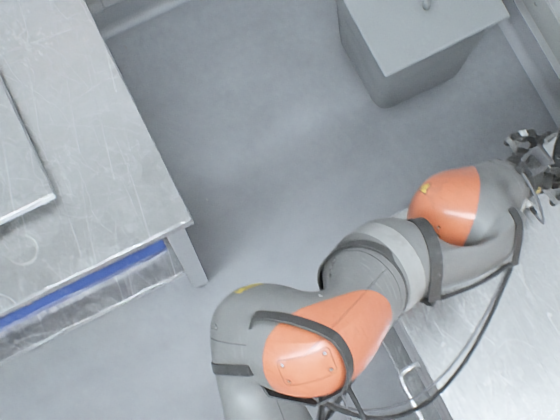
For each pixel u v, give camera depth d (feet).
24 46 7.989
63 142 7.835
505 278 5.999
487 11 9.214
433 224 5.940
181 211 7.715
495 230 5.880
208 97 10.638
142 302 10.241
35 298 7.662
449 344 7.161
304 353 5.055
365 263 5.449
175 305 10.229
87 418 10.030
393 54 9.152
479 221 5.895
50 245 7.683
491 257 5.850
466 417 7.063
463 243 5.953
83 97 7.901
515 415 7.059
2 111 7.632
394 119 10.557
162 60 10.725
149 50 10.749
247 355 5.214
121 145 7.822
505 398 7.082
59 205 7.740
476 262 5.801
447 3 9.235
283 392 5.213
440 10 9.224
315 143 10.523
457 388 7.102
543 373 7.110
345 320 5.144
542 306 7.200
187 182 10.469
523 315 7.190
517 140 6.595
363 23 9.213
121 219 7.711
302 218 10.375
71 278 7.637
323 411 5.616
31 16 8.036
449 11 9.220
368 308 5.256
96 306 9.495
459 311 7.204
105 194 7.750
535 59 10.505
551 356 7.132
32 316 9.476
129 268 9.523
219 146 10.535
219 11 10.818
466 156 10.468
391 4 9.243
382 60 9.143
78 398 10.069
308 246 10.319
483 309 7.203
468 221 5.895
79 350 10.160
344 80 10.647
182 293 10.251
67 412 10.045
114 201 7.739
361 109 10.584
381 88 9.936
